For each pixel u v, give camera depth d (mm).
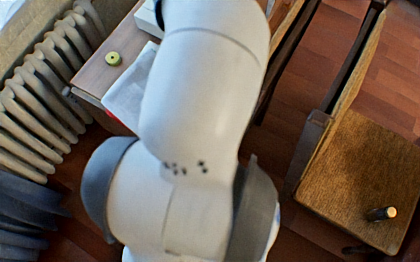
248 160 1665
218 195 293
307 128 672
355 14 2032
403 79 1833
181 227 298
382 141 1186
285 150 1681
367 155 1169
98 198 311
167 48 281
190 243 303
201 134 251
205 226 295
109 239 347
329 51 1921
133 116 938
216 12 281
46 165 1406
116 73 1025
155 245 322
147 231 308
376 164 1154
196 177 292
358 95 1798
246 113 284
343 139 1190
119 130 1143
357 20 2012
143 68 988
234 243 293
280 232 1520
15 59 1185
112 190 310
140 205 302
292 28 821
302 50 1929
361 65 708
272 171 1638
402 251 1090
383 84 1822
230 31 275
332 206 1096
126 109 948
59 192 1625
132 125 929
